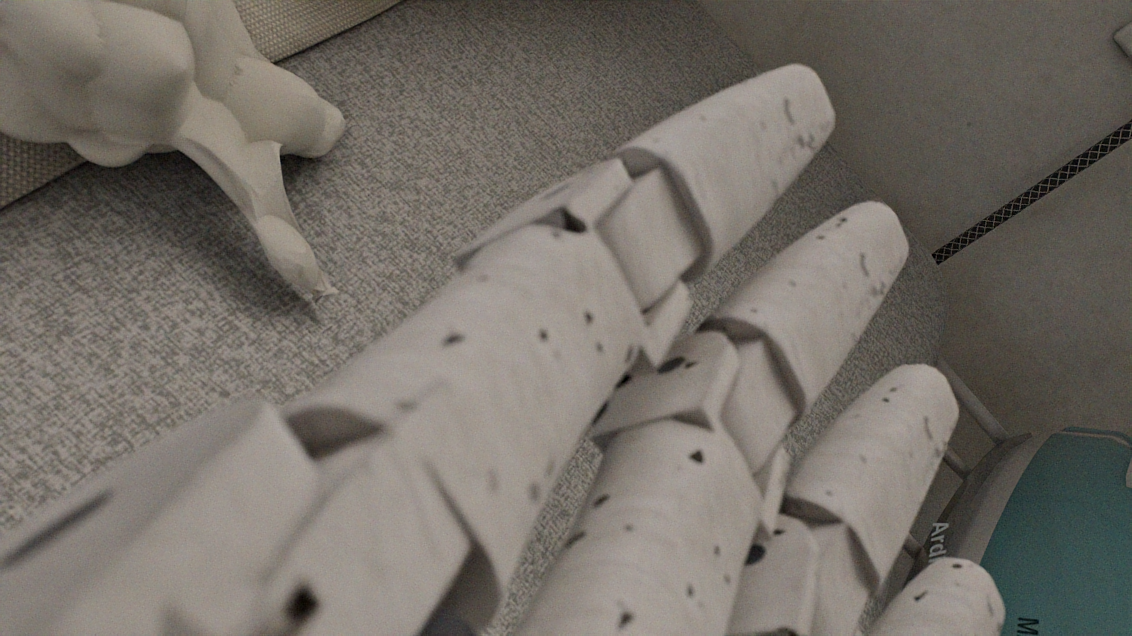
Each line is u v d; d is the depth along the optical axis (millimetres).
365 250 191
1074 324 433
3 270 144
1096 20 351
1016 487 297
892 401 87
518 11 275
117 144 151
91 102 143
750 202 71
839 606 72
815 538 75
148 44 136
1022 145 395
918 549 291
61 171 156
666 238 65
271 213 165
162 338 154
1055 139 386
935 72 395
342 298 181
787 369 74
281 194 166
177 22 144
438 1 252
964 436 510
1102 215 395
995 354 467
